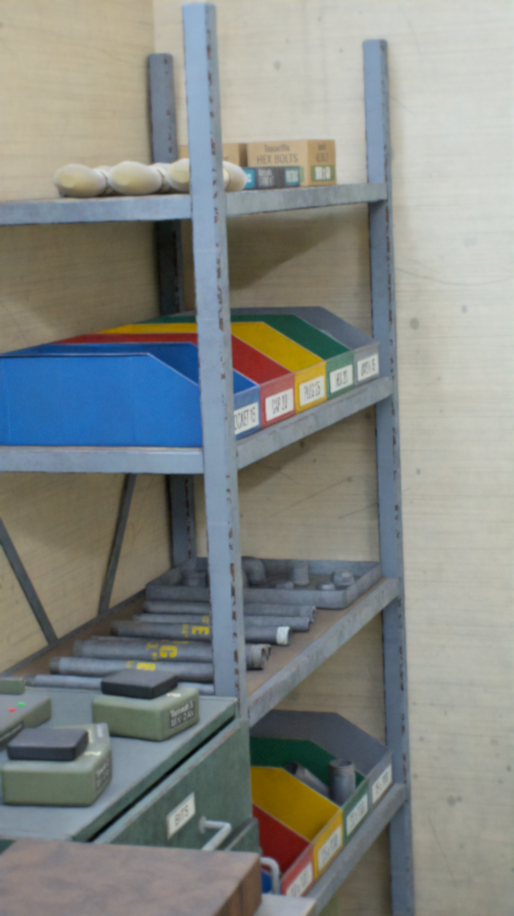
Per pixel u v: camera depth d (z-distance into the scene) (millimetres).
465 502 3176
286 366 2834
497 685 3209
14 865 1706
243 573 3055
